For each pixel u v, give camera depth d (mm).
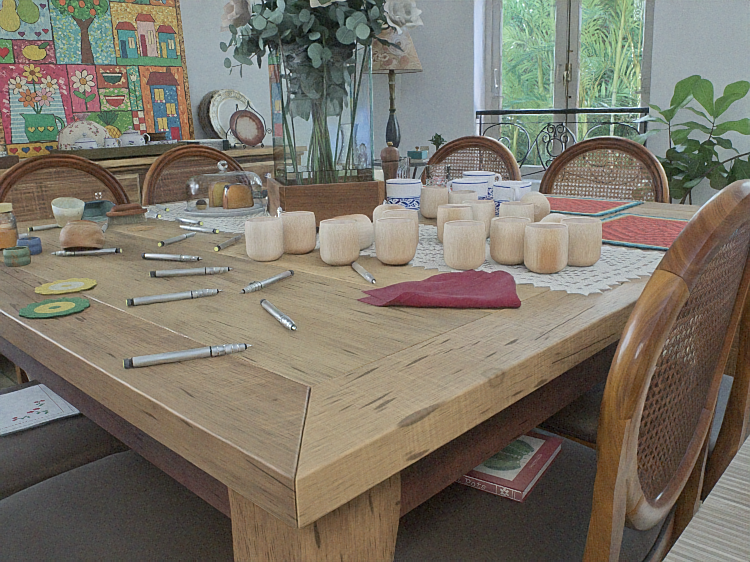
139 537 911
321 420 571
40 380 1060
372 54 4214
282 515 499
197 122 3654
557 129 4050
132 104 3260
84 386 747
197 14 3547
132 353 747
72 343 785
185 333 815
